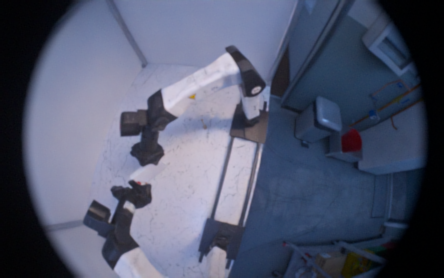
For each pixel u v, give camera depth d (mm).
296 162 1358
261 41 557
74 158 458
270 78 764
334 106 1005
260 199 1248
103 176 615
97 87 539
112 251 140
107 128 700
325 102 1015
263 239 1111
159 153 391
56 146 336
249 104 428
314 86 1066
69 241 272
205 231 526
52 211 270
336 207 1167
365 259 617
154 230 539
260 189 1279
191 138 692
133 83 827
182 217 568
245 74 241
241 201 595
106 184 601
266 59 658
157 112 261
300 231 1115
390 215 967
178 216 569
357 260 628
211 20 501
